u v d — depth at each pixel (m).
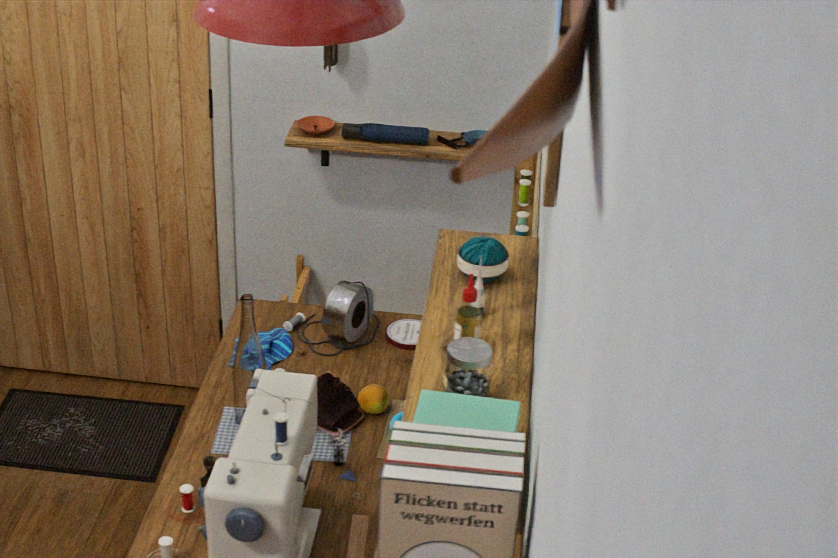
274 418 2.213
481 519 1.347
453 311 2.060
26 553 3.401
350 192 3.668
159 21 3.453
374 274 3.805
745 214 0.282
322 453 2.681
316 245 3.775
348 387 2.792
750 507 0.246
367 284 3.826
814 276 0.212
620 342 0.559
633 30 0.628
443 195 3.638
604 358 0.637
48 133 3.679
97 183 3.751
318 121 3.521
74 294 3.976
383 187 3.647
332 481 2.603
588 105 1.006
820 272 0.208
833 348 0.195
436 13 3.352
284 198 3.703
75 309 4.007
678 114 0.420
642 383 0.458
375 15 1.940
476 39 3.378
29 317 4.046
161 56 3.509
